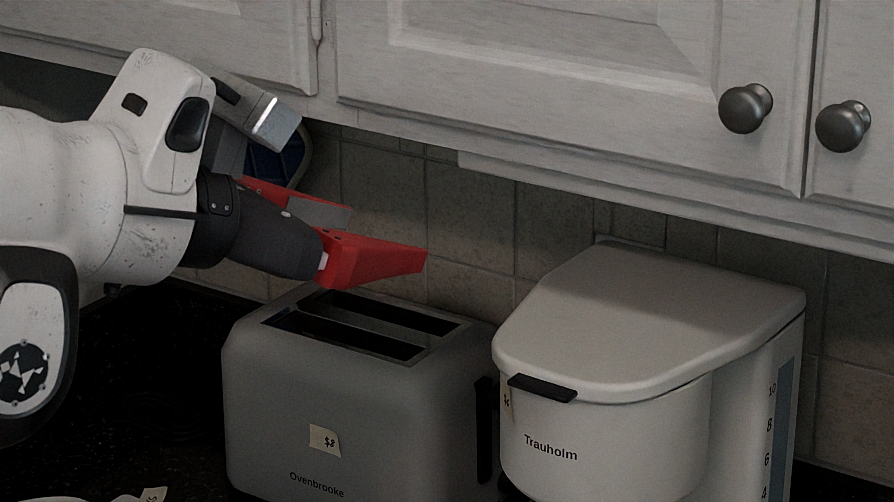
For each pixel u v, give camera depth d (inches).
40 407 33.99
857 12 38.49
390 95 47.02
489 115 45.33
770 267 56.63
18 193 33.20
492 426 60.21
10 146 33.26
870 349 55.56
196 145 35.91
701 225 57.59
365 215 66.08
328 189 66.72
